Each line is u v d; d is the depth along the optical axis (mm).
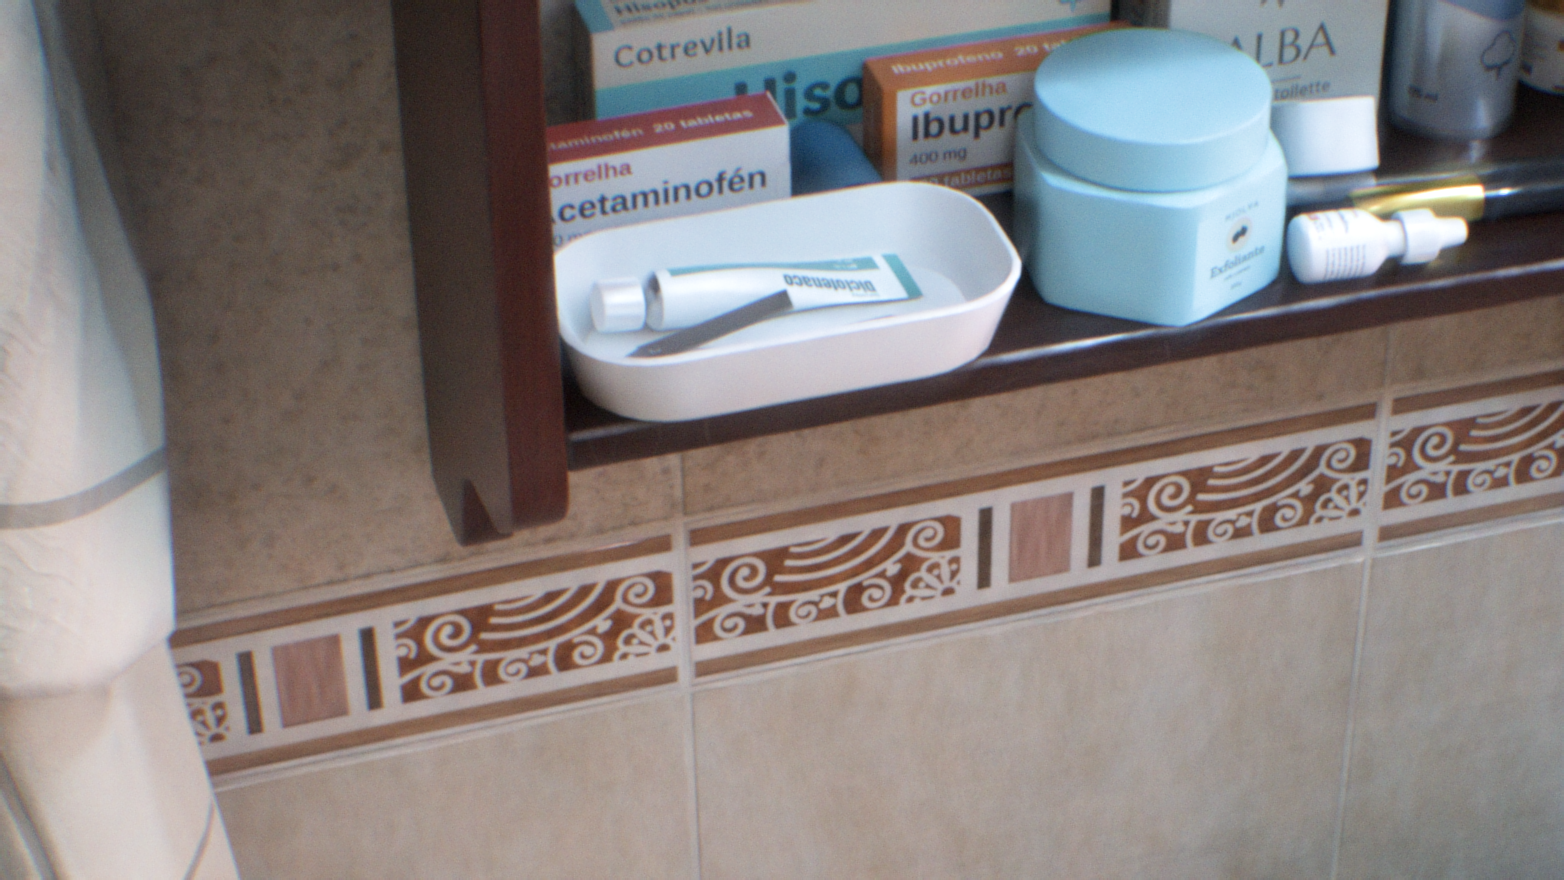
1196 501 1426
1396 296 1189
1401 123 1271
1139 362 1169
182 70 1150
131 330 1106
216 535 1272
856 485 1361
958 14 1206
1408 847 1602
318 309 1228
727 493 1342
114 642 1092
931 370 1132
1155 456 1404
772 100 1178
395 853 1397
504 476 1114
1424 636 1520
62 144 1044
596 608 1355
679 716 1404
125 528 1100
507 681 1363
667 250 1155
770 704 1416
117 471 1092
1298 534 1457
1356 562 1478
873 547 1384
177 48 1144
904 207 1176
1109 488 1406
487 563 1324
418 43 1116
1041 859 1525
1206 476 1420
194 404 1234
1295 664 1503
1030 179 1162
